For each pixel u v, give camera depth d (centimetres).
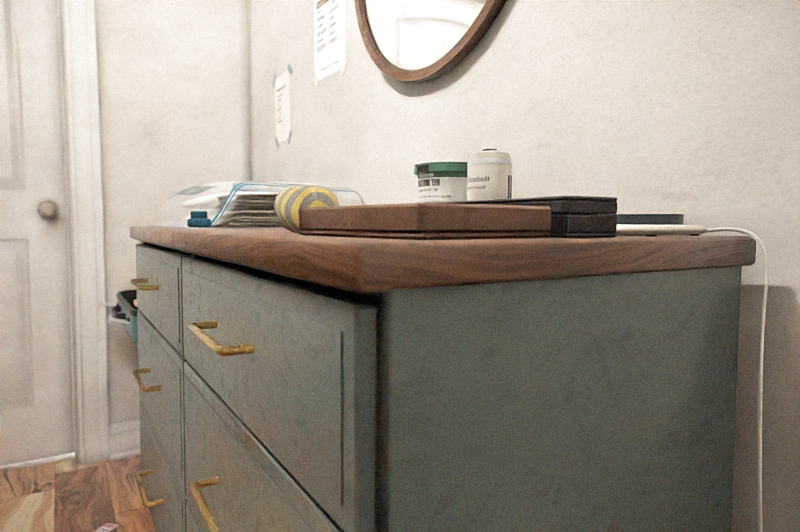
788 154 60.7
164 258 106.4
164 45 207.5
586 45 82.9
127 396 208.0
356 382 38.4
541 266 43.4
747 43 64.0
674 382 55.8
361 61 143.4
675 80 71.3
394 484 38.8
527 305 44.5
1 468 197.9
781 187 61.4
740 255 58.6
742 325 65.3
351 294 106.2
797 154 60.0
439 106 114.9
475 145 105.4
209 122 217.5
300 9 177.2
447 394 40.8
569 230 49.5
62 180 200.4
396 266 36.4
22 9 191.7
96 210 197.5
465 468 42.1
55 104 198.0
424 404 39.7
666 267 52.0
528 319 44.7
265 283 54.5
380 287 36.0
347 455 39.7
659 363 54.3
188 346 88.1
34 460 204.3
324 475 43.0
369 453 39.2
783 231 61.4
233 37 220.4
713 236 57.6
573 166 85.6
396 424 38.6
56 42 197.2
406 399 38.9
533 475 46.0
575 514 49.1
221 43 218.1
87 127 194.9
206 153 217.5
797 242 60.3
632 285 51.4
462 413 41.6
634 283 51.6
